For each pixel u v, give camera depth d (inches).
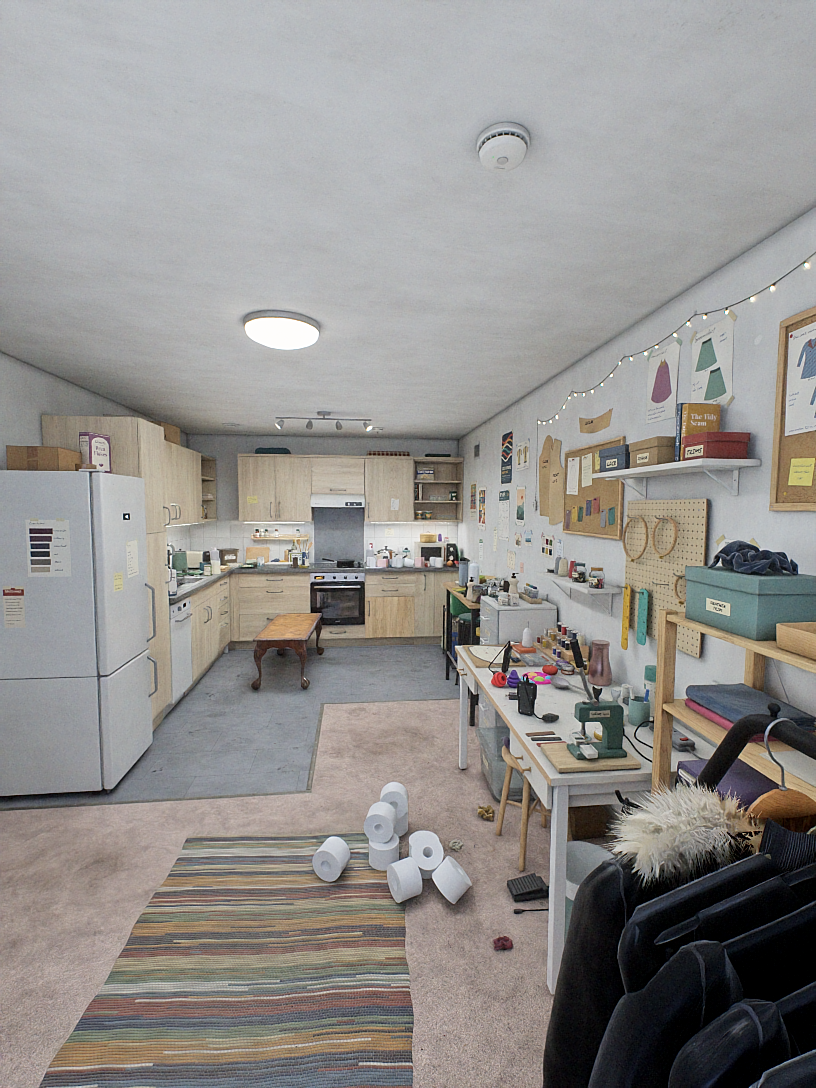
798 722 50.05
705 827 23.23
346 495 223.74
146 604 124.85
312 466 222.76
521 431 151.03
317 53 36.50
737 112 41.68
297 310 84.27
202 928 73.91
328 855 82.91
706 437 61.46
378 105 41.18
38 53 36.63
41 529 102.10
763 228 58.85
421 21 34.05
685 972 18.33
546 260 66.76
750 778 53.86
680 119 42.47
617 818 95.41
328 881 83.24
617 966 23.75
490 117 42.38
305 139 45.04
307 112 41.96
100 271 70.67
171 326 92.13
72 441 123.29
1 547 101.50
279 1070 55.35
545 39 35.30
